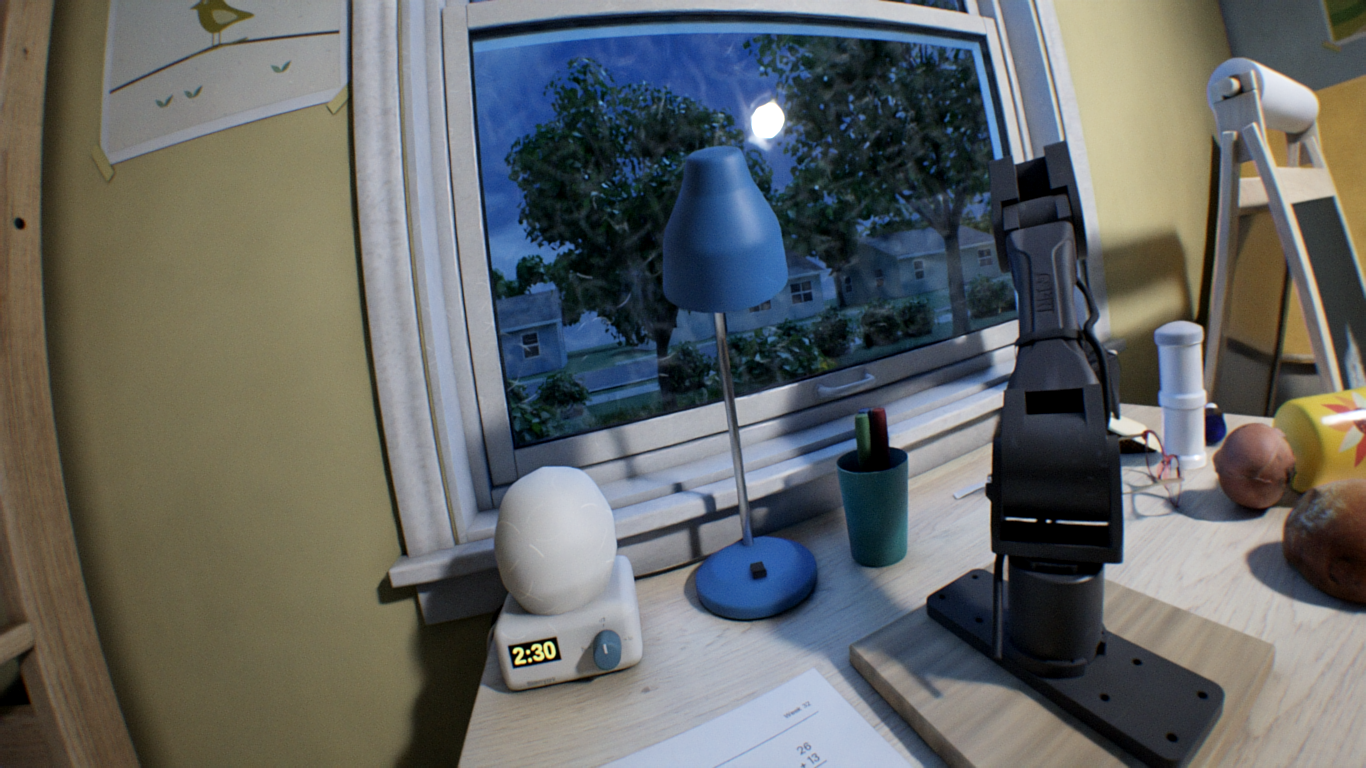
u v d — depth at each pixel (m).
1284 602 0.201
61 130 0.370
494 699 0.343
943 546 0.440
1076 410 0.263
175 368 0.418
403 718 0.475
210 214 0.433
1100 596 0.215
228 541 0.430
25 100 0.319
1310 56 0.853
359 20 0.468
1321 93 0.675
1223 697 0.155
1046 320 0.306
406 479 0.477
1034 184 0.444
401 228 0.487
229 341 0.439
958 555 0.416
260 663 0.432
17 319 0.313
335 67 0.473
